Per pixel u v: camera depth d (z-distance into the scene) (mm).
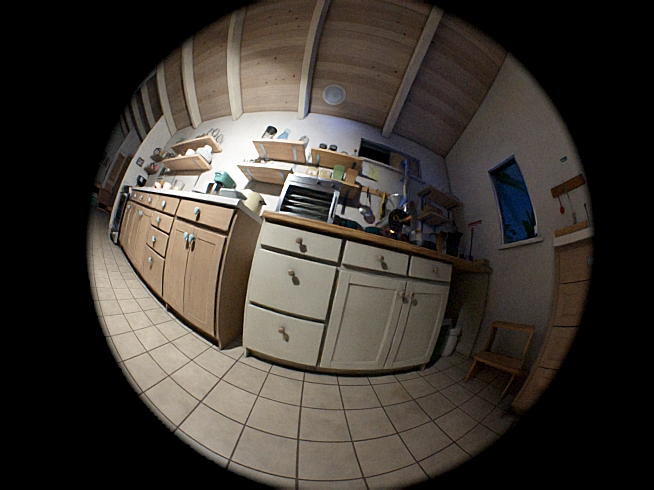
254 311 616
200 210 606
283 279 668
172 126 1009
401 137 1719
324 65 912
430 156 1743
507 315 556
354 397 475
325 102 1435
